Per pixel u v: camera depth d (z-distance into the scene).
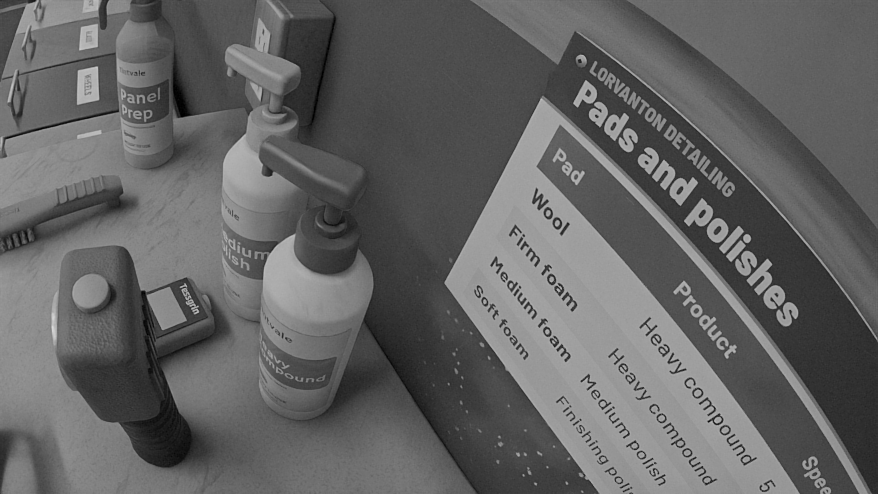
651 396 0.199
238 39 0.577
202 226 0.446
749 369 0.155
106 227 0.406
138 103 0.409
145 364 0.182
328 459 0.333
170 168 0.484
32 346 0.299
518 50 0.225
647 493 0.206
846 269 0.119
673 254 0.179
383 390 0.388
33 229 0.371
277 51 0.351
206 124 0.551
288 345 0.265
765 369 0.149
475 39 0.246
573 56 0.196
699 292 0.171
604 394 0.223
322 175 0.208
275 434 0.334
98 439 0.277
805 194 0.129
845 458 0.115
